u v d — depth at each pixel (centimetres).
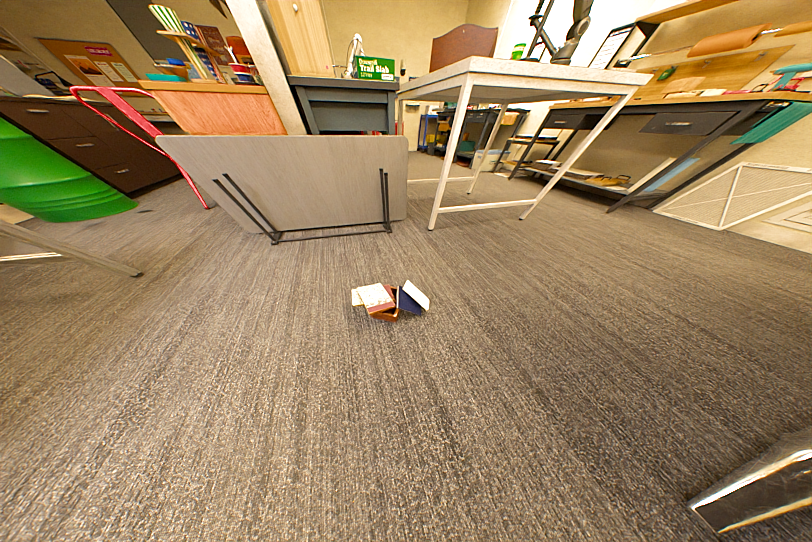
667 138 149.1
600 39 168.6
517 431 45.6
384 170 100.5
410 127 419.0
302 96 78.0
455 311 74.1
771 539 34.1
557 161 228.1
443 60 84.9
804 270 98.5
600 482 39.3
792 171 110.5
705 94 116.5
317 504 36.5
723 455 42.8
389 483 38.8
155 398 49.9
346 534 33.9
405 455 42.1
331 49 295.4
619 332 67.6
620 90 74.5
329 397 50.6
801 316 74.5
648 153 160.1
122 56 261.2
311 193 102.3
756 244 119.5
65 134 133.8
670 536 34.2
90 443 42.9
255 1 55.2
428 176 253.9
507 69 59.4
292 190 98.5
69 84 250.6
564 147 214.8
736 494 35.4
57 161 118.4
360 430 45.3
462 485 38.7
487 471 40.3
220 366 56.6
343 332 66.1
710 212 135.9
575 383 54.2
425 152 446.7
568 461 41.7
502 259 102.6
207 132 79.8
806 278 93.3
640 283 88.7
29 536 33.4
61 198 121.8
